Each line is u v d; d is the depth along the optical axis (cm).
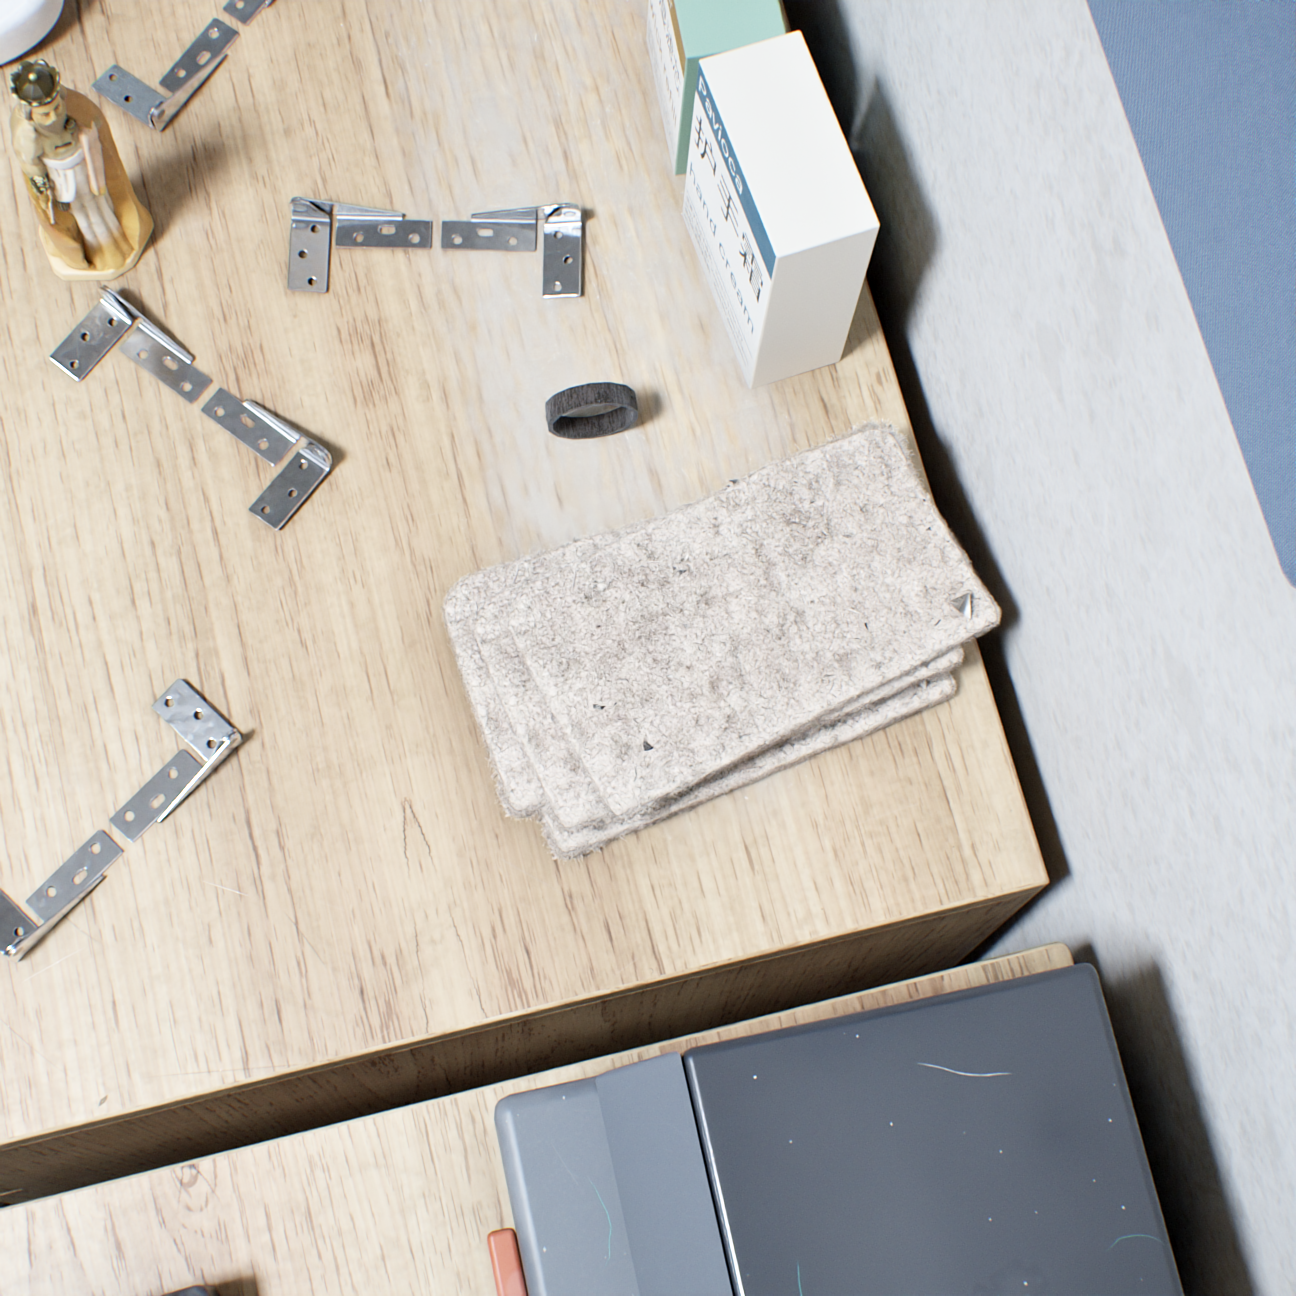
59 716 79.6
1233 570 59.1
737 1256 64.7
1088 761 76.2
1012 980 67.1
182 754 79.2
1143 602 66.8
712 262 82.7
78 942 77.4
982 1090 66.1
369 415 82.9
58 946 77.4
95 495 81.8
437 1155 75.8
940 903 78.5
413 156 85.8
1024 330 72.2
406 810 79.0
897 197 83.8
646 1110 66.8
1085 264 65.0
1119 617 69.4
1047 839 83.8
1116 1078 66.3
